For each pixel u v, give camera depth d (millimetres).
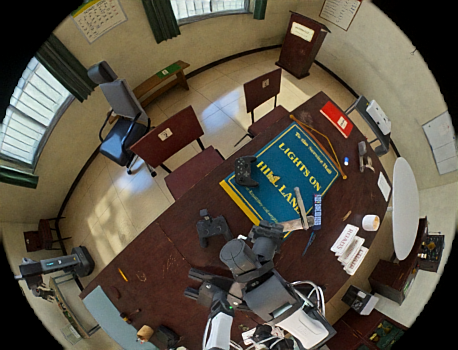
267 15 1023
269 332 297
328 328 122
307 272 507
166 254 543
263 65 1759
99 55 517
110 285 490
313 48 1039
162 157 750
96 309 419
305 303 363
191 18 791
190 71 1598
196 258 540
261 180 600
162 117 1555
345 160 608
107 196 1365
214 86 1641
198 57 1431
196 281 516
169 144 711
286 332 421
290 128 649
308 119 666
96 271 1142
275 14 1015
